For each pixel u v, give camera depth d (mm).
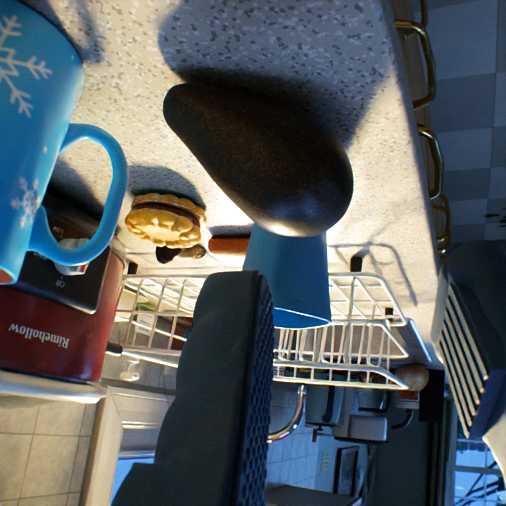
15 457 636
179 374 106
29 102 186
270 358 129
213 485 73
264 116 211
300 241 298
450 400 3402
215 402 89
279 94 233
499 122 1519
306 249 298
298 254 293
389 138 256
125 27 198
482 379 96
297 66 211
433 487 3121
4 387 304
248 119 210
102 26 199
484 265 111
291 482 1704
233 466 77
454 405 3490
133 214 359
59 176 363
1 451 615
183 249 468
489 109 1465
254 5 179
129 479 76
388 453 3507
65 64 207
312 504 1343
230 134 211
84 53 218
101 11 190
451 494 3251
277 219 218
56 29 199
